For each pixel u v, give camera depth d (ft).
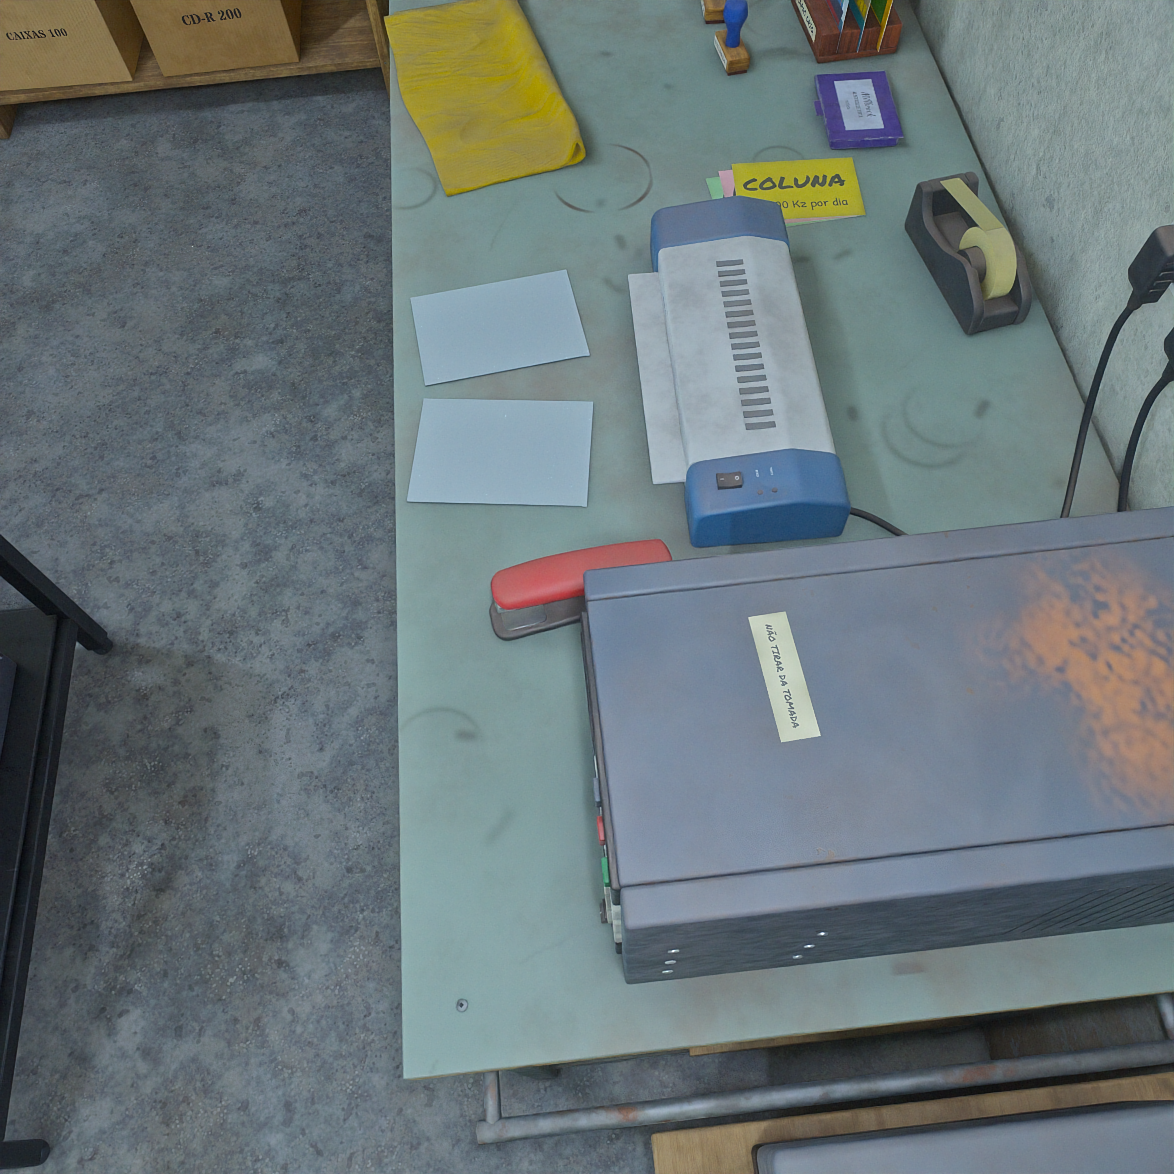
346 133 7.222
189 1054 4.330
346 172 7.021
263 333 6.324
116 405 6.088
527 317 3.057
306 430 5.939
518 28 3.641
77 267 6.672
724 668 1.659
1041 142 2.985
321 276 6.544
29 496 5.787
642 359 2.840
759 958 1.942
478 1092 4.216
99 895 4.673
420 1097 4.215
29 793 4.427
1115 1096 2.545
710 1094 2.430
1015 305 2.917
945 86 3.509
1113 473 2.711
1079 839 1.504
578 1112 2.415
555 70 3.636
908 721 1.603
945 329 2.977
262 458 5.853
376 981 4.443
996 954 2.138
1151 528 1.755
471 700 2.466
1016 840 1.509
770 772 1.571
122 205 6.948
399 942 4.519
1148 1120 2.122
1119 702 1.601
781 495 2.465
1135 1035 3.004
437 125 3.497
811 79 3.555
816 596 1.717
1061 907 1.730
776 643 1.676
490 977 2.156
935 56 3.668
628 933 1.506
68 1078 4.303
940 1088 2.413
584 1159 4.083
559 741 2.406
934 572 1.730
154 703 5.131
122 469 5.854
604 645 1.688
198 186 7.011
